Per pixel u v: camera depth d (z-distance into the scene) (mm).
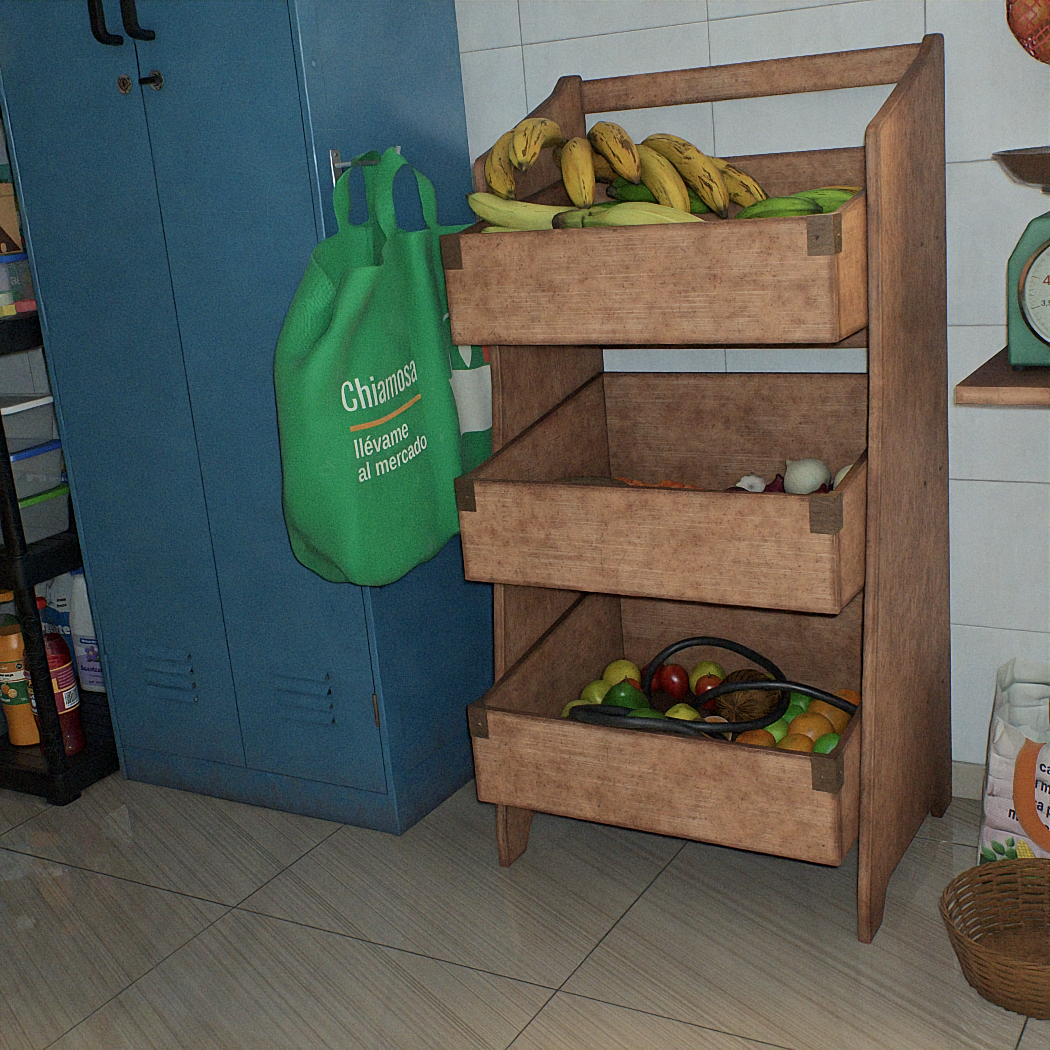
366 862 2423
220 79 2243
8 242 2584
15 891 2437
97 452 2620
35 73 2438
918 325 2081
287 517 2194
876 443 1953
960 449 2298
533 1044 1898
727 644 2524
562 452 2405
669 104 2338
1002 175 2151
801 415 2355
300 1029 1979
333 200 2198
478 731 2218
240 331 2366
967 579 2352
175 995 2087
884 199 1898
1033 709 2331
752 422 2403
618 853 2374
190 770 2737
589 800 2147
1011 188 2150
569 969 2060
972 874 2035
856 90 2224
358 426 2119
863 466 1953
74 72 2393
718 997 1962
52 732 2724
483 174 2171
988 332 2225
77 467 2658
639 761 2081
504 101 2537
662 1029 1904
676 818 2076
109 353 2534
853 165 2200
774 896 2201
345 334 2062
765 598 1938
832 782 1930
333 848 2482
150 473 2565
